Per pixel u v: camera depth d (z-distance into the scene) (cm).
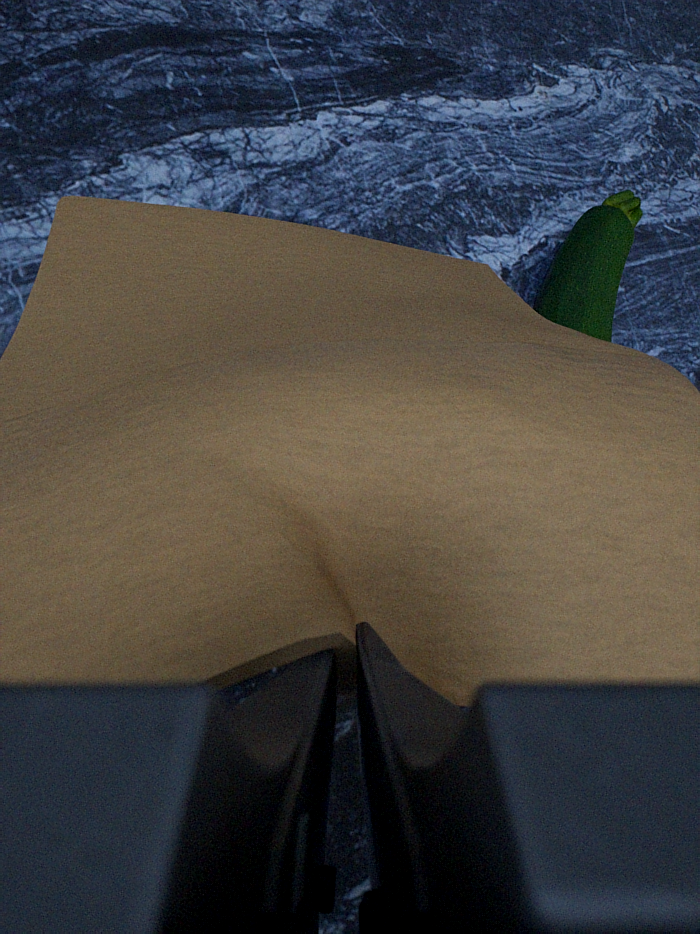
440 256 33.5
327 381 15.8
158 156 31.6
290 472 14.1
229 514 12.8
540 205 36.5
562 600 14.5
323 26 35.3
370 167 34.3
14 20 31.1
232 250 29.0
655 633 14.6
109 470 14.3
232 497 13.1
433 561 14.8
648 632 14.6
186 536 12.4
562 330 23.3
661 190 38.9
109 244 28.2
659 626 14.7
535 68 38.3
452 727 7.6
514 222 35.9
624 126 39.1
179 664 10.4
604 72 39.5
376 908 7.5
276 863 5.1
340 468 14.4
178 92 32.5
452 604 14.8
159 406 16.0
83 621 11.3
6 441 17.0
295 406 15.1
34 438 16.7
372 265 29.3
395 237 33.9
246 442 14.3
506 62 37.9
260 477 13.8
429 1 37.3
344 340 18.5
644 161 39.0
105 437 15.4
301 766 6.7
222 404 15.4
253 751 6.5
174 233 29.4
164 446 14.5
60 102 30.9
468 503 14.4
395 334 19.0
